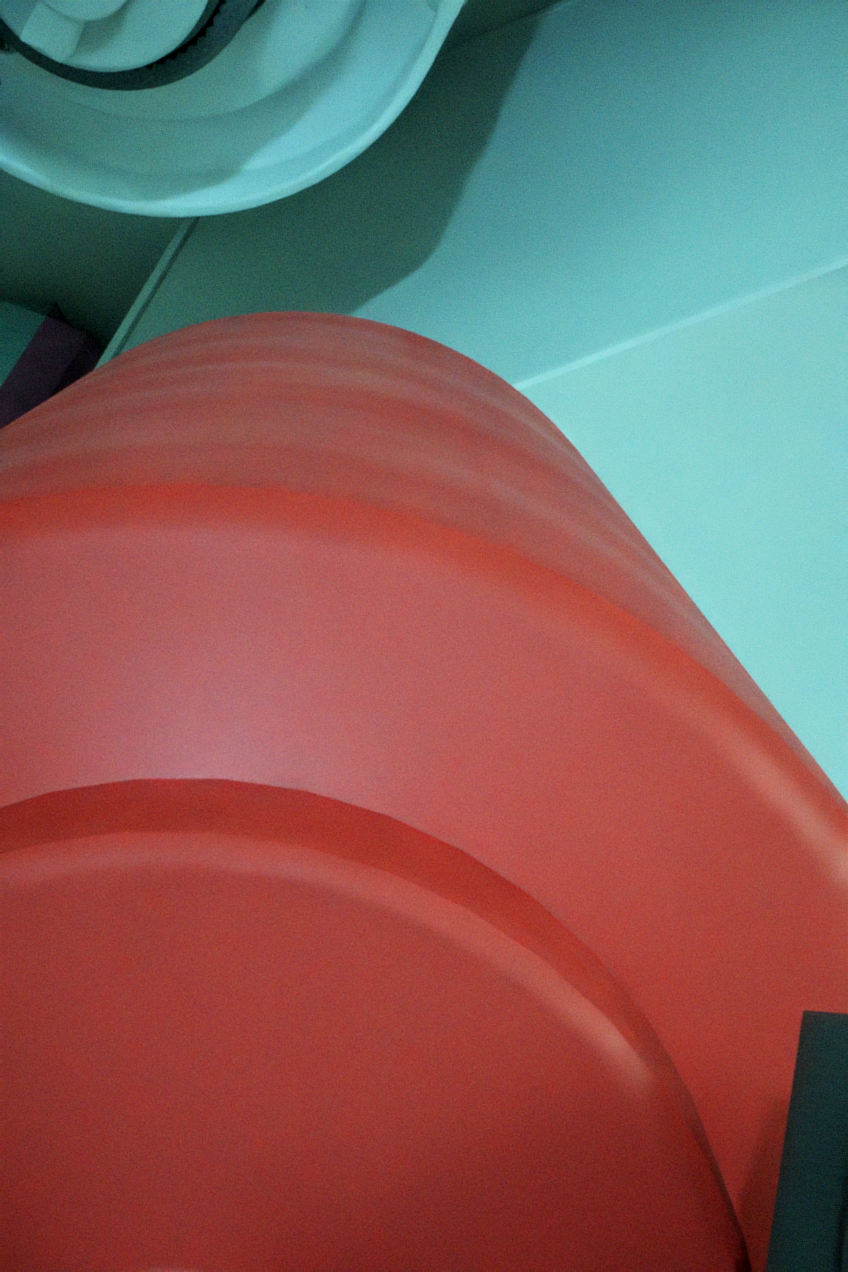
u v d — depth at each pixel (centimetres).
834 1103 10.0
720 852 11.5
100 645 11.3
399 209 40.2
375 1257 10.5
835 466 32.5
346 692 11.3
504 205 38.5
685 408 32.4
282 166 35.6
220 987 10.4
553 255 36.4
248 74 34.7
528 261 36.6
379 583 11.3
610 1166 10.5
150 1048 10.4
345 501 11.4
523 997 10.4
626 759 11.4
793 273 31.7
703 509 33.0
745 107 37.4
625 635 11.5
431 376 20.7
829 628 33.4
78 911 10.3
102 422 14.6
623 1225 10.6
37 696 11.3
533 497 14.2
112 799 10.9
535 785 11.4
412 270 38.1
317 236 40.8
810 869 11.5
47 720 11.3
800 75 37.4
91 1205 10.5
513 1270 10.6
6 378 45.4
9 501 11.4
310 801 11.1
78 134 36.0
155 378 18.0
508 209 38.3
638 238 35.6
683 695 11.5
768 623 33.5
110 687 11.3
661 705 11.4
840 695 33.8
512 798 11.4
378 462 13.0
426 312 36.8
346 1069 10.5
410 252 38.7
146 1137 10.5
